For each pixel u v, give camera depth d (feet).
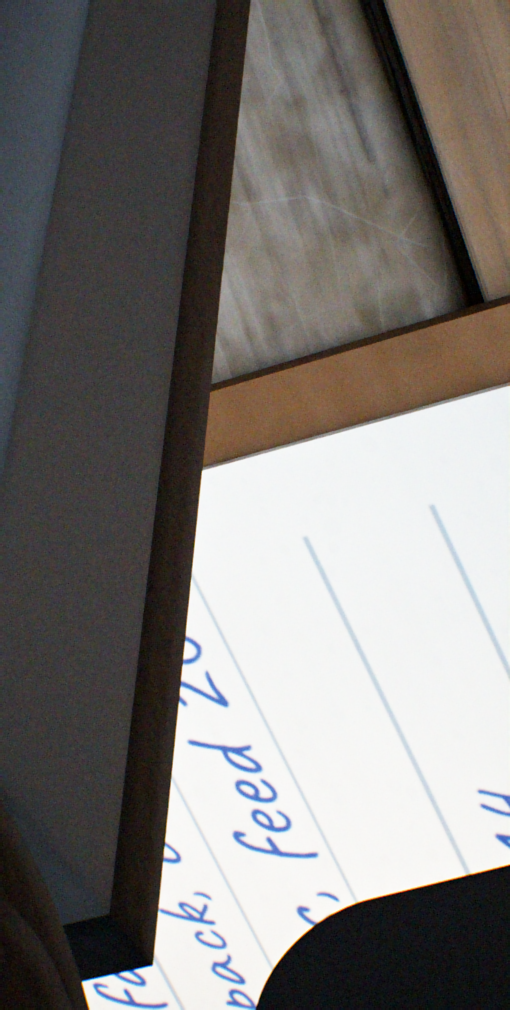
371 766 0.981
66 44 0.176
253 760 1.008
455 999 0.326
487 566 0.915
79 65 0.174
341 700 0.973
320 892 1.023
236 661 0.988
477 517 0.908
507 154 0.853
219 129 0.197
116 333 0.167
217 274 0.188
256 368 0.940
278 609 0.967
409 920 0.338
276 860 1.026
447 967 0.330
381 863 1.002
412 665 0.950
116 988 1.105
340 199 0.891
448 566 0.923
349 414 0.918
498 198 0.862
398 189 0.880
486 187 0.863
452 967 0.330
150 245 0.177
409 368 0.897
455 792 0.968
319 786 0.998
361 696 0.968
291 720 0.989
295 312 0.921
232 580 0.971
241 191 0.908
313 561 0.950
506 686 0.935
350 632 0.957
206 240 0.187
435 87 0.854
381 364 0.902
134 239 0.174
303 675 0.976
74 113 0.171
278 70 0.879
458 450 0.899
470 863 0.981
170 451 0.170
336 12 0.859
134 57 0.184
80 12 0.179
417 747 0.967
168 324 0.176
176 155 0.187
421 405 0.902
